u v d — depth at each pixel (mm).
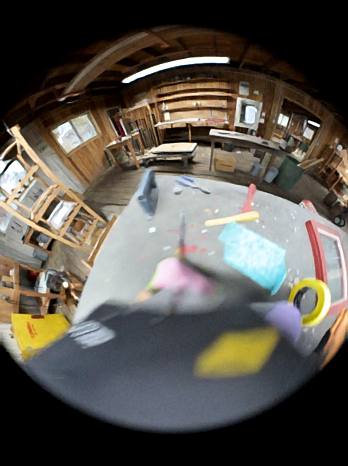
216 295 101
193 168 1955
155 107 2089
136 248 293
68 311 854
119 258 285
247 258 214
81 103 936
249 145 1077
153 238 301
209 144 2703
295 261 182
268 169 1223
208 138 2318
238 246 224
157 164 2290
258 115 1219
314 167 1185
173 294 87
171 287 104
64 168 1606
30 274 875
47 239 1409
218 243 263
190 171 1904
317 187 1238
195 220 309
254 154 2008
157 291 212
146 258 274
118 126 2312
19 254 798
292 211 261
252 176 1629
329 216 793
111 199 1874
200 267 241
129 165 2615
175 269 153
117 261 281
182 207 342
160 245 287
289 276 170
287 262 190
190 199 355
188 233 292
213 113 1844
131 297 225
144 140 2808
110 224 808
